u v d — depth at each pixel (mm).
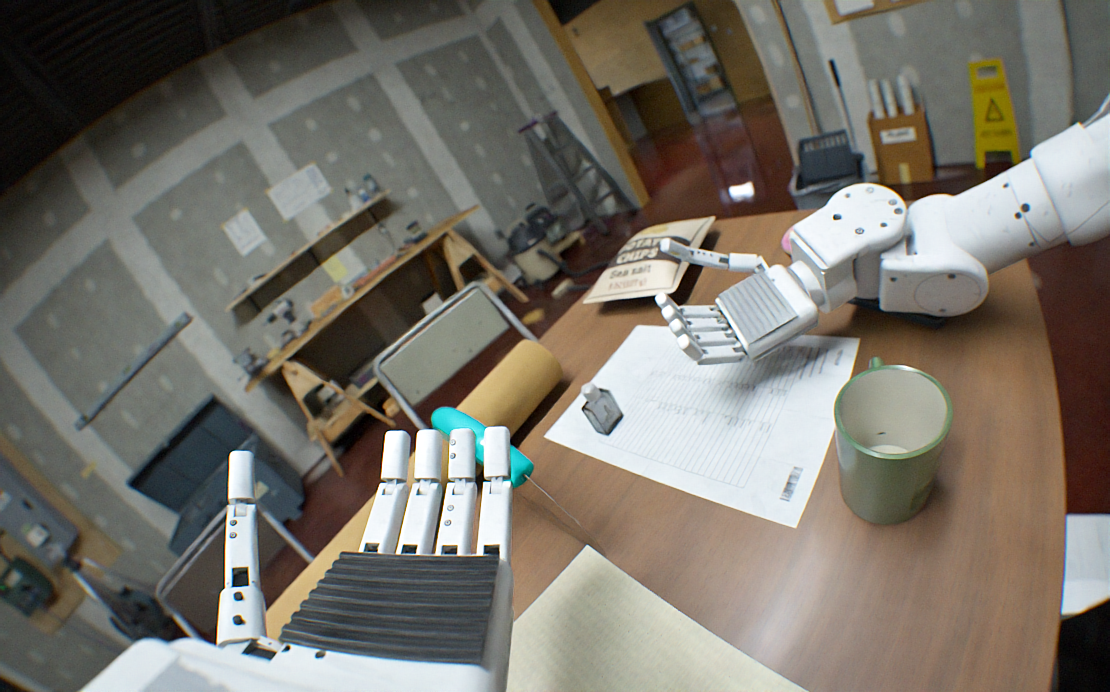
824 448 309
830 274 316
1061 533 131
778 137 3609
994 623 128
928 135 1682
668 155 5230
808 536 258
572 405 555
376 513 184
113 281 1755
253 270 2411
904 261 279
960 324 304
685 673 176
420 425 1093
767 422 367
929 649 145
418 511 186
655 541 329
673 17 8185
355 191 2829
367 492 2051
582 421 517
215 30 2283
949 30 1212
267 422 2531
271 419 2550
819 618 206
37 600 1141
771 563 258
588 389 450
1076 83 847
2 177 1582
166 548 1975
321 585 125
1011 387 225
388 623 108
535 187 3883
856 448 205
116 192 1692
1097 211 130
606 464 437
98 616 1510
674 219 3066
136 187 1785
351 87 2676
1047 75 948
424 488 201
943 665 132
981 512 183
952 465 223
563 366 652
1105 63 679
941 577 173
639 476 400
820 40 1775
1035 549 138
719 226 785
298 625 100
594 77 8149
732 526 302
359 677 86
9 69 827
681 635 196
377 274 2433
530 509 435
